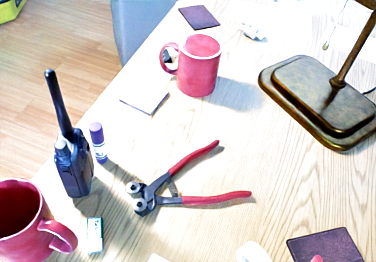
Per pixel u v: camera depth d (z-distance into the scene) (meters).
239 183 0.549
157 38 0.782
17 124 1.516
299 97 0.649
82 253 0.457
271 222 0.509
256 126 0.632
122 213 0.499
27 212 0.480
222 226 0.499
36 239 0.402
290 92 0.658
